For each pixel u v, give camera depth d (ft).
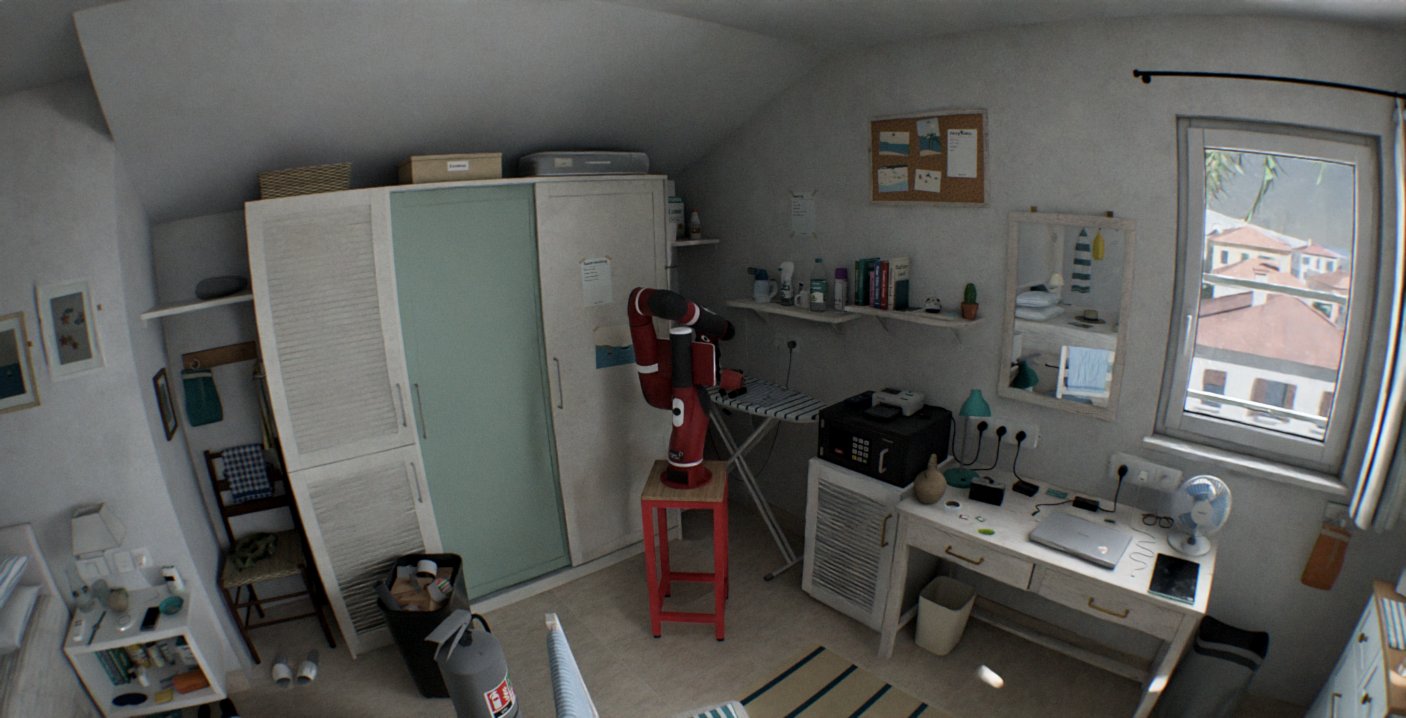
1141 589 4.135
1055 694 5.600
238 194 6.235
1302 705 3.296
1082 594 4.617
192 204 5.853
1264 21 3.355
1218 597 4.591
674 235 10.318
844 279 8.364
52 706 2.336
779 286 9.766
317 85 5.106
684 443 7.277
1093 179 5.511
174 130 4.444
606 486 9.158
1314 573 3.401
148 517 4.685
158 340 5.676
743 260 10.338
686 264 11.623
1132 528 5.133
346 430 6.370
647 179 8.718
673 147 9.941
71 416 3.945
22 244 3.277
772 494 10.733
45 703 2.243
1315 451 3.711
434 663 5.972
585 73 6.920
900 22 6.279
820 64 8.230
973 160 6.645
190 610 4.542
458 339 7.391
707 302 11.310
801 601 8.350
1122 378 5.598
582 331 8.477
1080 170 5.615
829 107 8.282
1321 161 3.364
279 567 6.351
